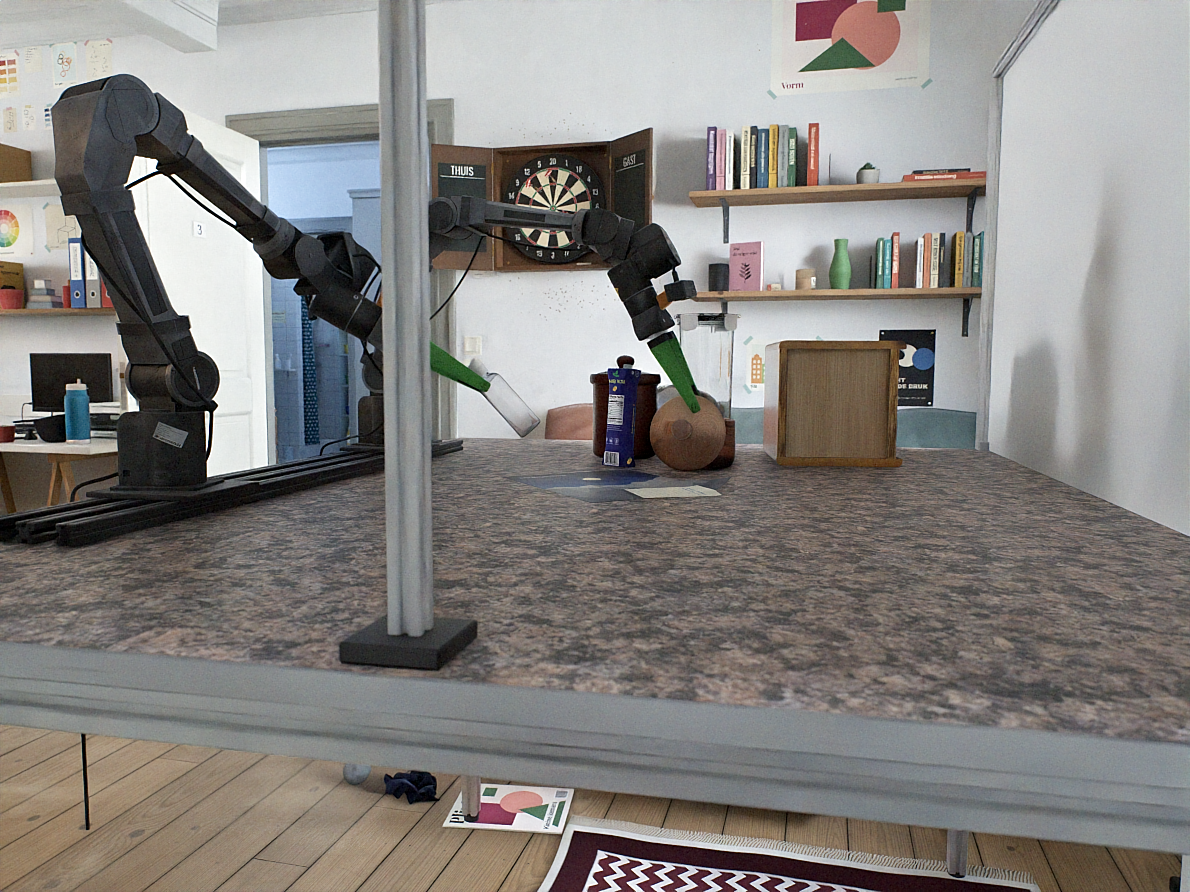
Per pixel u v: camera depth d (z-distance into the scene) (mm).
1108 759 395
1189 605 613
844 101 3421
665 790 451
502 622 566
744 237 3557
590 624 562
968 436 3292
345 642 485
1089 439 1164
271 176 6863
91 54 4240
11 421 4545
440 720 476
